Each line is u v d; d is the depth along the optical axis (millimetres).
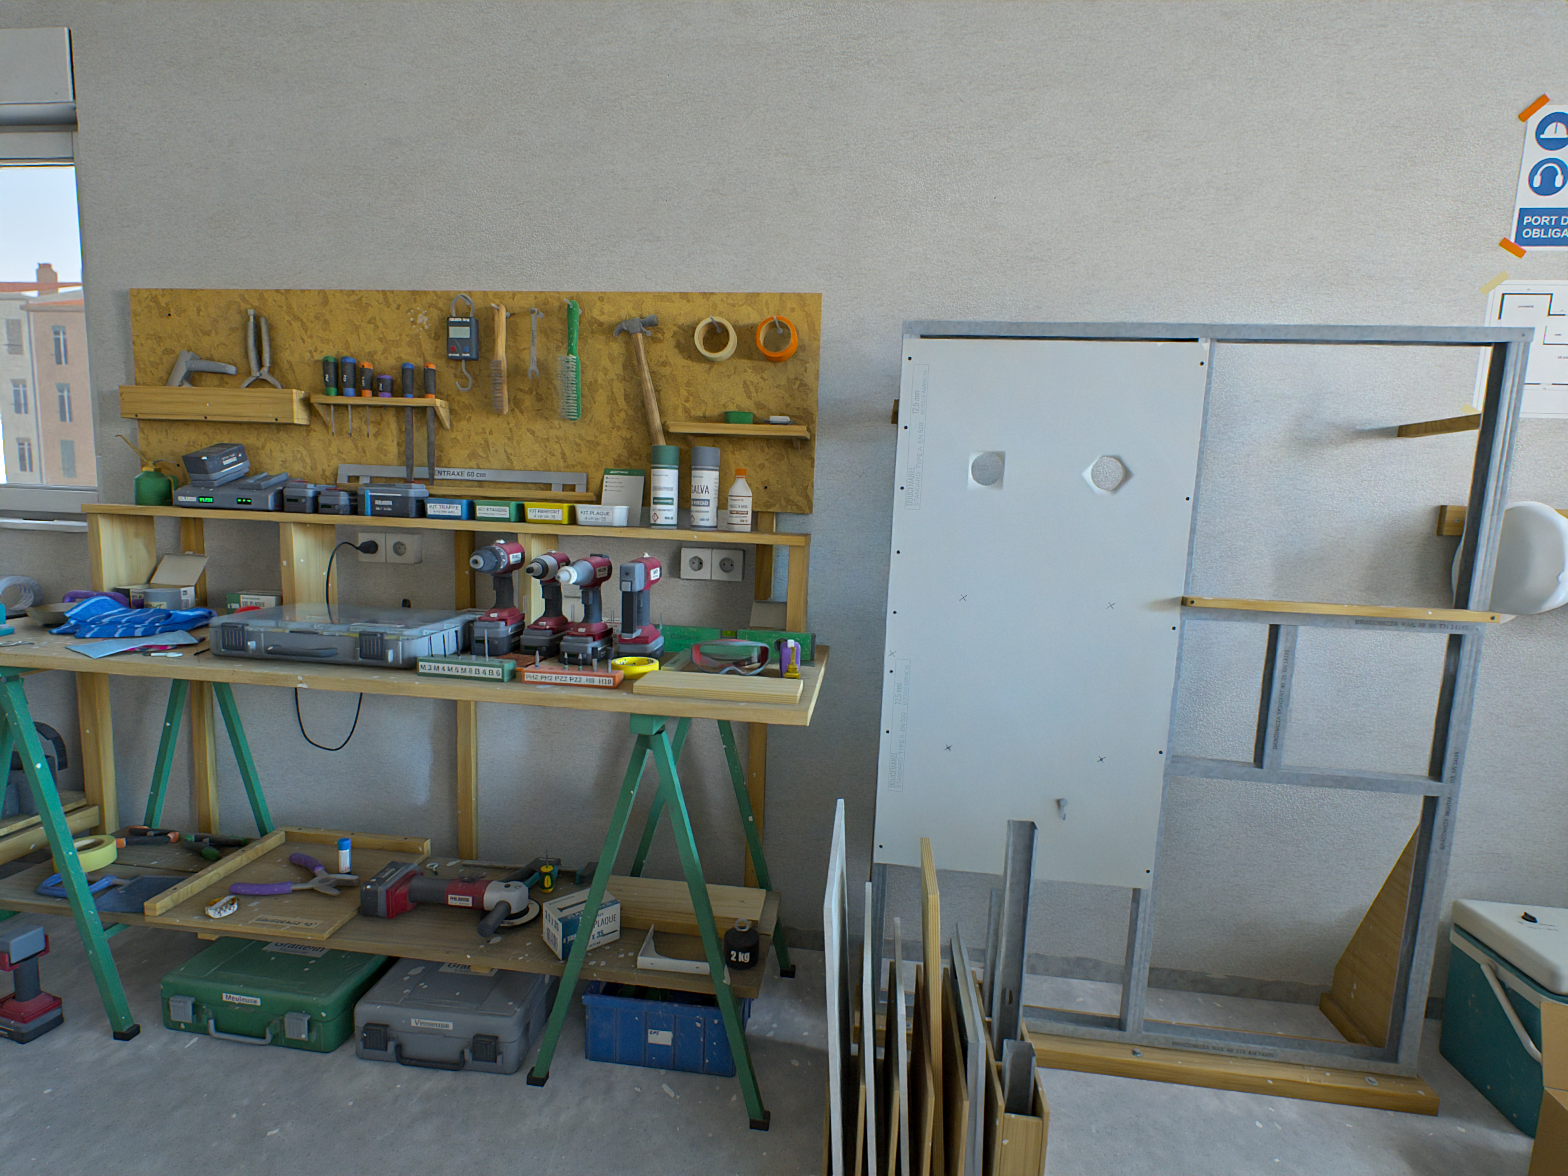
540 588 1872
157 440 2074
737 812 2041
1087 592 1562
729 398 1865
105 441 2147
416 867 1785
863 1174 1356
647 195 1878
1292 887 1882
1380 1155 1463
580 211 1903
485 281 1955
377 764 2160
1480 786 1799
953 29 1747
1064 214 1764
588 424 1917
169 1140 1390
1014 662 1598
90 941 1610
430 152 1933
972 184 1782
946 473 1569
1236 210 1719
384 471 1992
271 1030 1602
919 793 1657
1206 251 1736
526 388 1926
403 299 1939
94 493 2263
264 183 1998
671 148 1857
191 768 2239
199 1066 1567
